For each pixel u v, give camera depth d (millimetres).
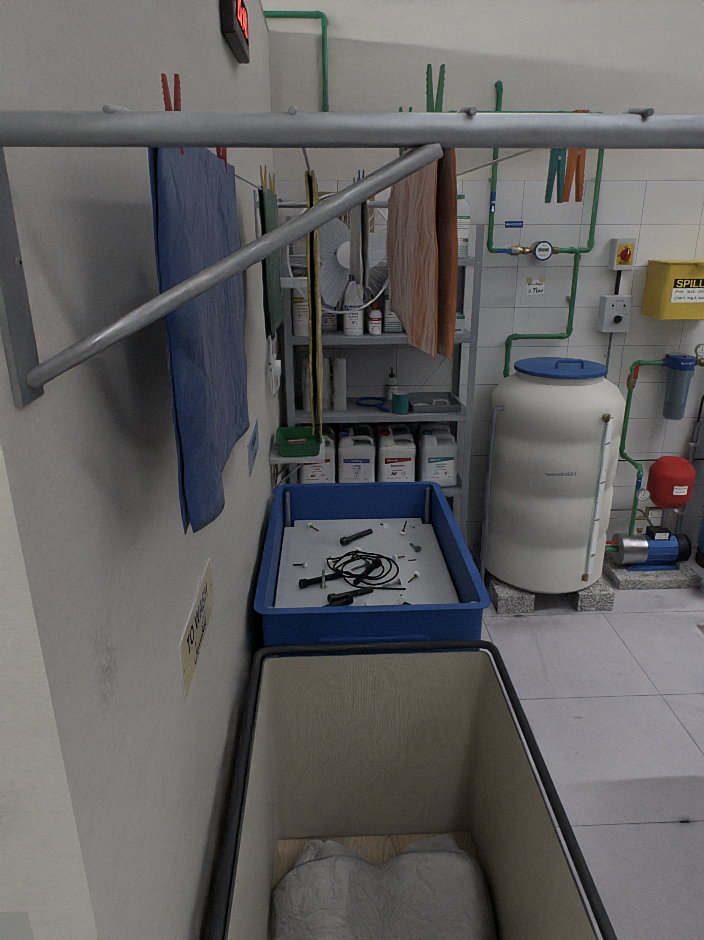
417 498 2607
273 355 2478
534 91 3054
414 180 678
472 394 3116
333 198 462
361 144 452
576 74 3038
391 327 3128
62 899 619
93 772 634
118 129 436
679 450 3706
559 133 450
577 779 2290
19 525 491
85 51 647
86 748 617
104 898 658
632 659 2919
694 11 2973
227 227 909
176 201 598
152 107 900
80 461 615
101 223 685
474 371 3078
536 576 3198
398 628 1786
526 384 3048
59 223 576
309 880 1633
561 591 3209
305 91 3011
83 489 621
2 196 462
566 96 3067
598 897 1054
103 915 655
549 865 1231
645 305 3368
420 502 2614
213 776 1271
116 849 697
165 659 918
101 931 648
